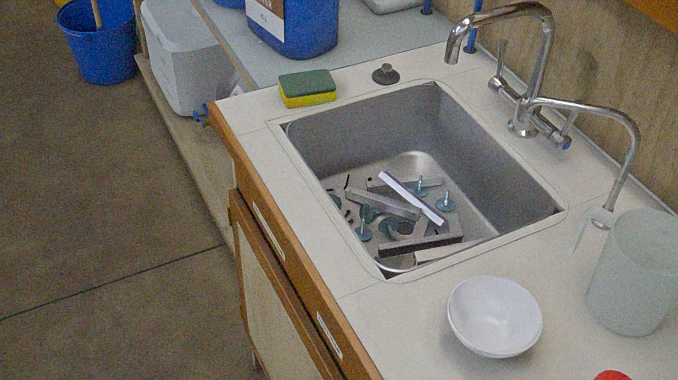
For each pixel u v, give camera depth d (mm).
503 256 984
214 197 2154
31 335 1907
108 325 1940
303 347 1162
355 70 1311
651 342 885
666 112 1015
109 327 1935
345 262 967
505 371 848
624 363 861
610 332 894
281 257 1204
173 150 2491
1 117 2599
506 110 1235
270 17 1306
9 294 2006
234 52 1346
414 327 891
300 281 1135
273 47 1349
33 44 2969
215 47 2280
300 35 1287
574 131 1197
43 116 2611
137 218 2242
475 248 993
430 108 1310
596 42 1100
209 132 2383
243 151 1126
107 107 2662
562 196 1075
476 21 961
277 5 1267
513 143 1168
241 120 1191
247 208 1322
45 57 2899
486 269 966
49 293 2014
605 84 1110
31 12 3163
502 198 1190
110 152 2473
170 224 2228
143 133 2555
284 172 1098
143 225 2221
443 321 900
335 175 1319
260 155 1126
